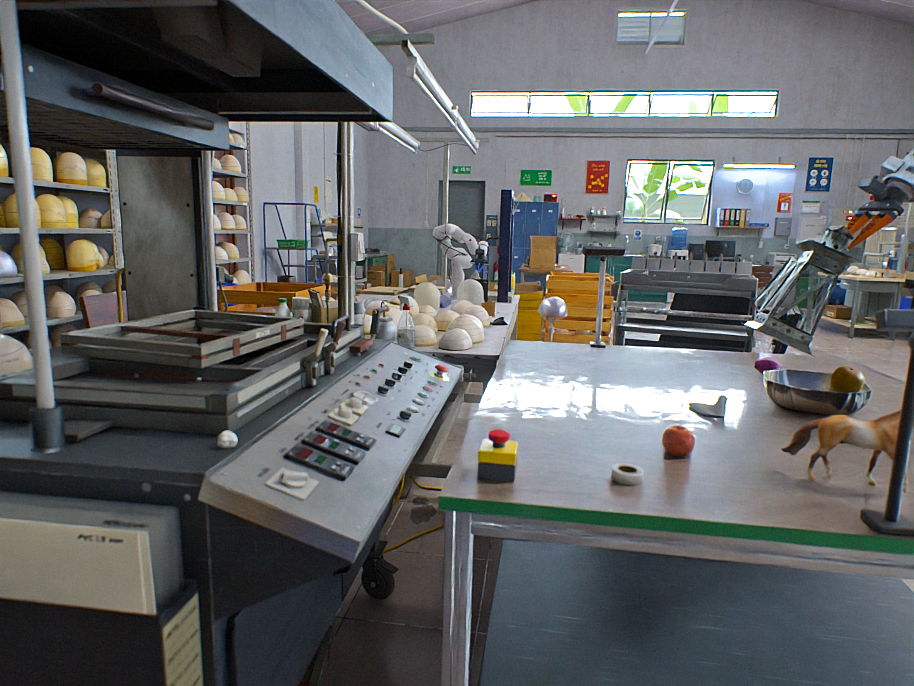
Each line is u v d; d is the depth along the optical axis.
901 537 0.926
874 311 8.705
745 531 0.958
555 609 1.601
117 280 2.056
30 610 0.835
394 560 2.251
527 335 5.932
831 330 8.322
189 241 1.908
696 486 1.096
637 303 11.031
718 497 1.052
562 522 1.014
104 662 0.834
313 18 1.174
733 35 10.676
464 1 10.399
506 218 4.406
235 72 1.315
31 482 0.903
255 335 1.399
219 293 4.077
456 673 1.107
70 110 1.261
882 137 10.645
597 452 1.254
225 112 1.736
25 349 1.422
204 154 1.814
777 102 10.873
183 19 1.057
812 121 10.747
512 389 1.741
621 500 1.030
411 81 11.529
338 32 1.317
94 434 1.007
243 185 7.071
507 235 4.426
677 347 3.451
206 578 0.892
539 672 1.370
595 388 1.776
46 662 0.847
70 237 4.459
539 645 1.460
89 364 1.268
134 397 1.023
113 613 0.817
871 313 8.715
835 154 10.789
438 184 11.938
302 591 1.222
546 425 1.422
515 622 1.543
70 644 0.836
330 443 1.086
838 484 1.121
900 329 0.902
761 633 1.525
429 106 11.565
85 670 0.840
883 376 2.034
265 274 7.537
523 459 1.205
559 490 1.064
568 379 1.878
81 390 1.034
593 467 1.173
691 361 2.198
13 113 0.849
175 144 1.741
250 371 1.223
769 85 10.738
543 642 1.471
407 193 11.904
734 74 10.781
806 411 1.574
